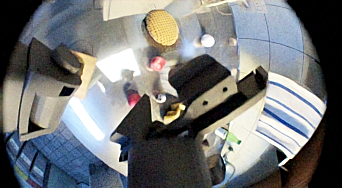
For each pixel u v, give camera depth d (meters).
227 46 0.274
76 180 0.910
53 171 0.497
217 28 0.254
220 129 0.479
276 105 0.140
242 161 0.481
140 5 0.122
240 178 0.536
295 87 0.064
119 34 0.140
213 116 0.055
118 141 0.098
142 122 0.115
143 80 0.211
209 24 0.234
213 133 0.581
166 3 0.142
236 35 0.211
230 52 0.280
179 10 0.167
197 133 0.053
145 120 0.120
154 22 0.137
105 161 0.233
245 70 0.280
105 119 0.196
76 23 0.074
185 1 0.155
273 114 0.153
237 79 0.319
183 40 0.218
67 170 0.779
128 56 0.171
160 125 0.076
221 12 0.185
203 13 0.201
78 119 0.157
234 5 0.127
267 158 0.273
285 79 0.088
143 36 0.166
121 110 0.210
